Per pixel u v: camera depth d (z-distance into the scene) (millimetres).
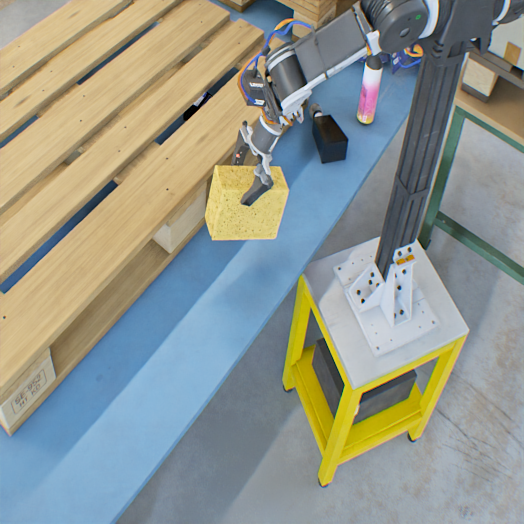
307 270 1556
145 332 1363
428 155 1211
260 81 1235
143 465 1162
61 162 1536
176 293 1431
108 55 1821
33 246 1341
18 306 1232
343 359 1384
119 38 1850
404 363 1370
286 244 1517
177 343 1343
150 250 1486
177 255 1504
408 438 1724
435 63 1040
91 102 1655
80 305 1237
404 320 1424
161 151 1524
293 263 1478
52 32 1884
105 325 1351
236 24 1887
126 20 1915
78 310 1238
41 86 1707
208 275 1463
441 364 1503
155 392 1267
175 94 1668
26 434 1203
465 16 997
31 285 1267
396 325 1421
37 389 1216
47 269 1294
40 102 1662
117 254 1318
